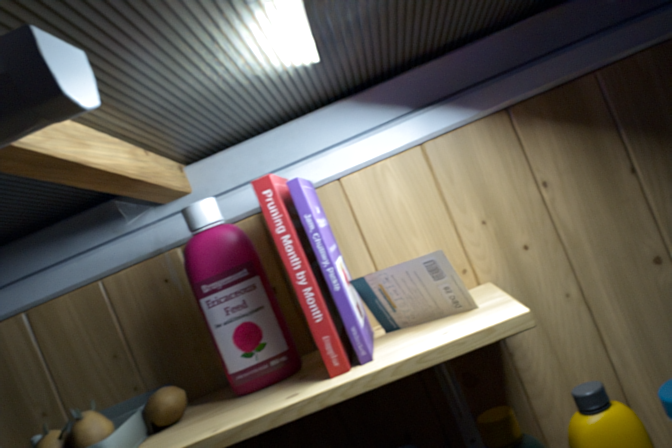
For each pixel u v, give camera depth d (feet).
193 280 2.650
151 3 1.594
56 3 1.431
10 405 3.123
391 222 2.947
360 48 2.556
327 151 2.955
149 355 3.060
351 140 2.948
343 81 2.904
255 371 2.628
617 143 2.858
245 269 2.639
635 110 2.847
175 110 2.403
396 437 2.979
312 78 2.681
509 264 2.913
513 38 2.977
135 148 2.559
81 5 1.479
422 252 2.941
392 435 2.980
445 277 2.454
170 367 3.054
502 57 2.984
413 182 2.933
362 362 2.345
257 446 3.034
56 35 1.562
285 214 2.329
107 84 1.949
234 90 2.444
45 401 3.109
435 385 2.956
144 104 2.224
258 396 2.552
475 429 2.938
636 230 2.864
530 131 2.886
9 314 3.096
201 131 2.785
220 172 3.106
